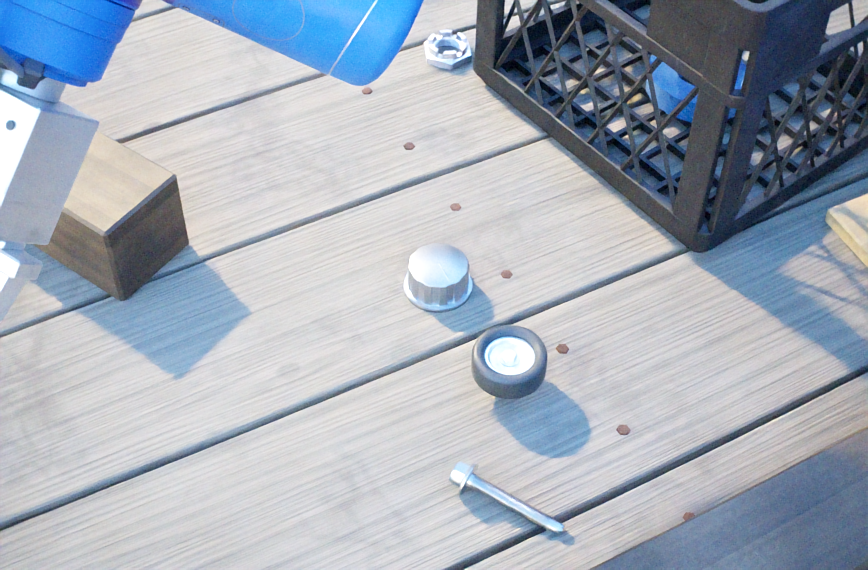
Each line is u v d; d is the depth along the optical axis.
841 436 0.999
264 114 1.245
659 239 1.140
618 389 1.029
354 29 0.730
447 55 1.285
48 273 1.103
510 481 0.970
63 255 1.091
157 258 1.091
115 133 1.225
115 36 0.726
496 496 0.943
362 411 1.011
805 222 1.159
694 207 1.082
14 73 0.687
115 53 1.308
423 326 1.069
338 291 1.093
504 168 1.197
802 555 0.827
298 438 0.993
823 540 0.834
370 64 0.746
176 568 0.914
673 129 1.239
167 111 1.247
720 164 1.207
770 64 0.967
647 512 0.952
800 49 0.987
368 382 1.042
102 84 1.275
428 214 1.156
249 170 1.192
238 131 1.228
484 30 1.216
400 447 0.989
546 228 1.147
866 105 1.265
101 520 0.938
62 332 1.058
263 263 1.113
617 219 1.156
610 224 1.151
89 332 1.058
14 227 0.725
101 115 1.243
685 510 0.953
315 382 1.028
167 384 1.024
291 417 1.006
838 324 1.078
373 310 1.080
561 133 1.194
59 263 1.111
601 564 0.824
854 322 1.080
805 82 1.035
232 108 1.251
